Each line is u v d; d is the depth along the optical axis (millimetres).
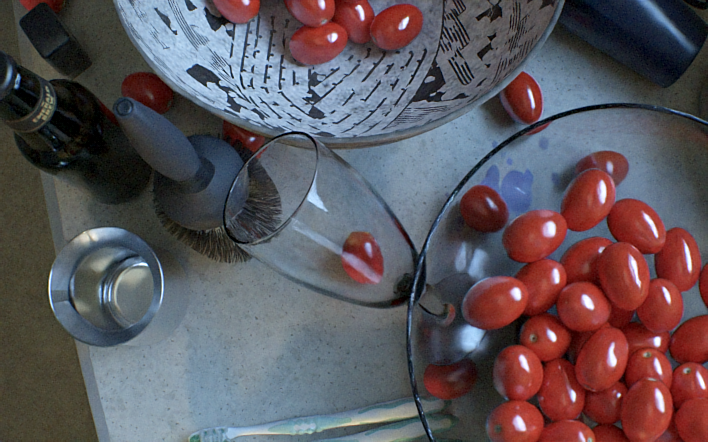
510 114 599
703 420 461
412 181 615
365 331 600
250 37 605
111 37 640
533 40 508
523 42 523
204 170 476
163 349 603
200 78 547
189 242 521
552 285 501
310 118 561
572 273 514
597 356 484
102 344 509
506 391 494
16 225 1558
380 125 545
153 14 549
